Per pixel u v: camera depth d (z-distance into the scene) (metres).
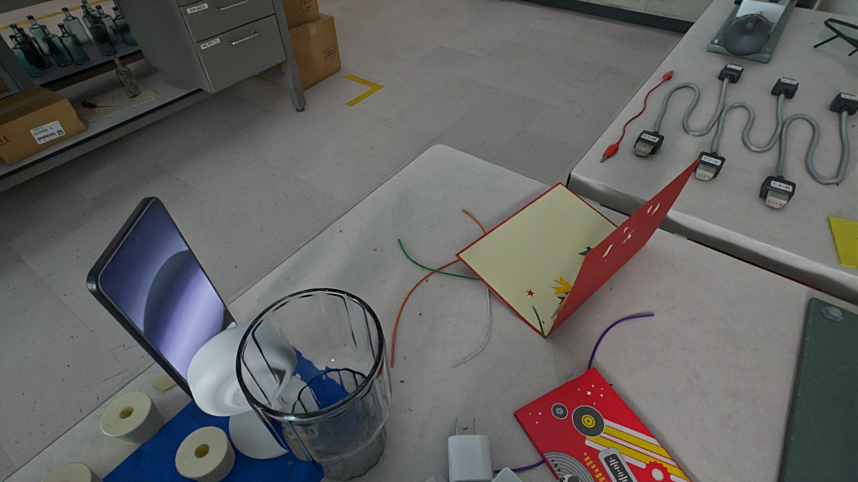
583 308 0.401
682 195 0.509
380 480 0.303
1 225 1.703
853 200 0.498
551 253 0.439
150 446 0.321
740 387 0.345
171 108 1.998
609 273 0.399
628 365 0.360
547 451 0.310
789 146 0.574
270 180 1.873
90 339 1.334
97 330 1.357
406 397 0.344
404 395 0.346
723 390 0.344
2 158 1.617
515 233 0.449
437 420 0.331
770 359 0.362
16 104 1.677
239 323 0.396
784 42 0.807
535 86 2.427
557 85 2.431
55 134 1.720
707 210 0.490
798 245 0.451
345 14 3.280
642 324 0.388
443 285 0.422
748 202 0.499
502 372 0.358
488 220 0.485
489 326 0.387
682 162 0.554
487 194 0.517
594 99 2.314
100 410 0.341
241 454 0.316
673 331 0.382
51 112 1.683
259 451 0.312
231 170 1.928
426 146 2.033
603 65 2.597
